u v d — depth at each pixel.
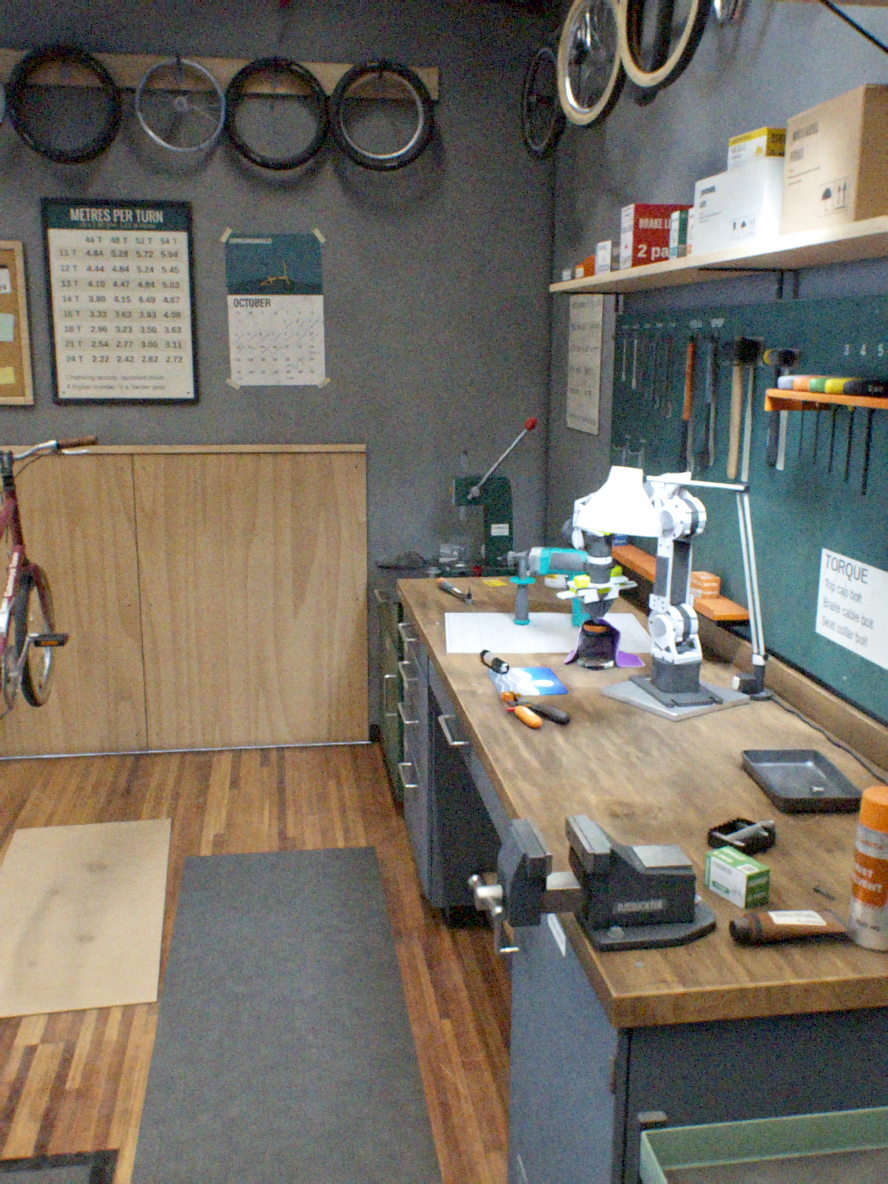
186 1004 2.849
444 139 4.258
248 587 4.512
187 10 4.032
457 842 3.175
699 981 1.345
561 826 1.775
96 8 3.988
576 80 3.347
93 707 4.525
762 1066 1.402
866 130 1.669
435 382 4.452
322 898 3.396
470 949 3.125
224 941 3.148
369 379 4.412
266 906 3.347
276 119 4.155
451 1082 2.562
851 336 2.103
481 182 4.312
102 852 3.692
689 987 1.332
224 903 3.363
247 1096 2.503
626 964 1.381
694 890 1.445
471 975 2.997
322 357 4.366
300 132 4.177
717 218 2.220
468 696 2.424
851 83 2.127
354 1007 2.842
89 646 4.469
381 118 4.208
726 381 2.689
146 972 2.992
